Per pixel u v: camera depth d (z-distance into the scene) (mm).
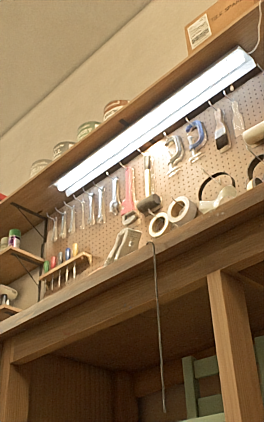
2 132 4137
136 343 1817
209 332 1742
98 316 1465
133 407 2002
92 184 2880
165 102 2376
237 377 1076
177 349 1867
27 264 2987
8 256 2912
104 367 2017
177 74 2260
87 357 1926
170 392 1970
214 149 2227
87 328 1482
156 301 1340
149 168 2471
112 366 2009
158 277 1347
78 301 1542
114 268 1413
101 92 3245
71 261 2605
